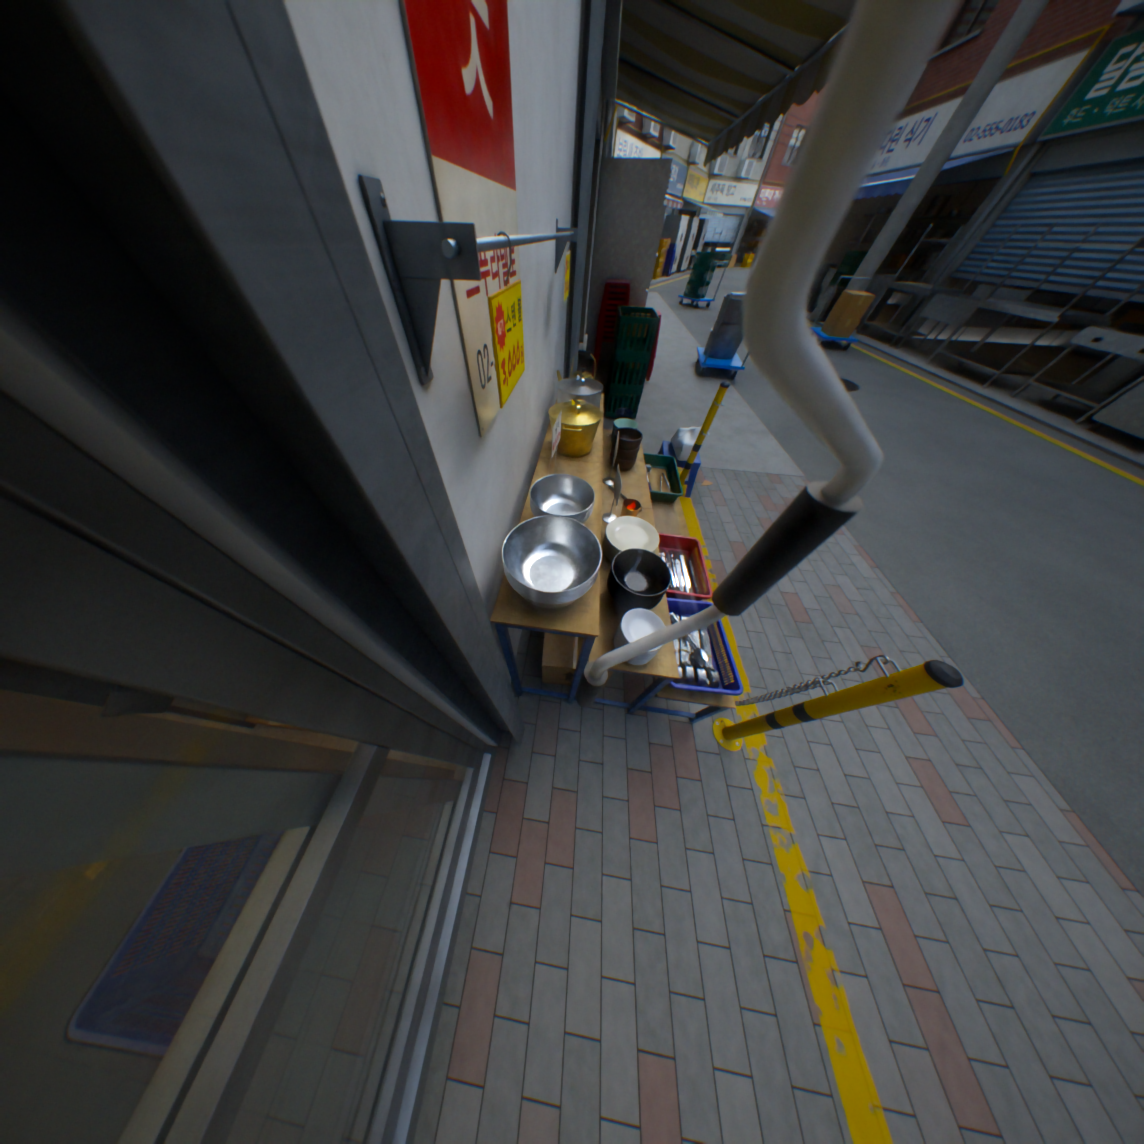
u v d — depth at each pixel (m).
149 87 0.065
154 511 0.167
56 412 0.125
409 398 0.172
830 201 0.056
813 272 0.065
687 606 1.177
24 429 0.125
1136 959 0.854
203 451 0.151
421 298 0.296
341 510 0.230
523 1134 0.670
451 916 0.876
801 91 1.799
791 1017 0.778
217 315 0.133
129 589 0.166
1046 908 0.916
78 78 0.088
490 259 0.510
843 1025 0.772
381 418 0.150
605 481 1.462
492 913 0.884
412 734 0.530
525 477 1.109
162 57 0.066
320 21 0.191
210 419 0.152
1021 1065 0.740
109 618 0.160
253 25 0.081
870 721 1.259
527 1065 0.725
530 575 0.736
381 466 0.154
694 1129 0.678
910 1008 0.791
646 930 0.869
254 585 0.225
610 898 0.909
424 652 0.424
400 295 0.291
